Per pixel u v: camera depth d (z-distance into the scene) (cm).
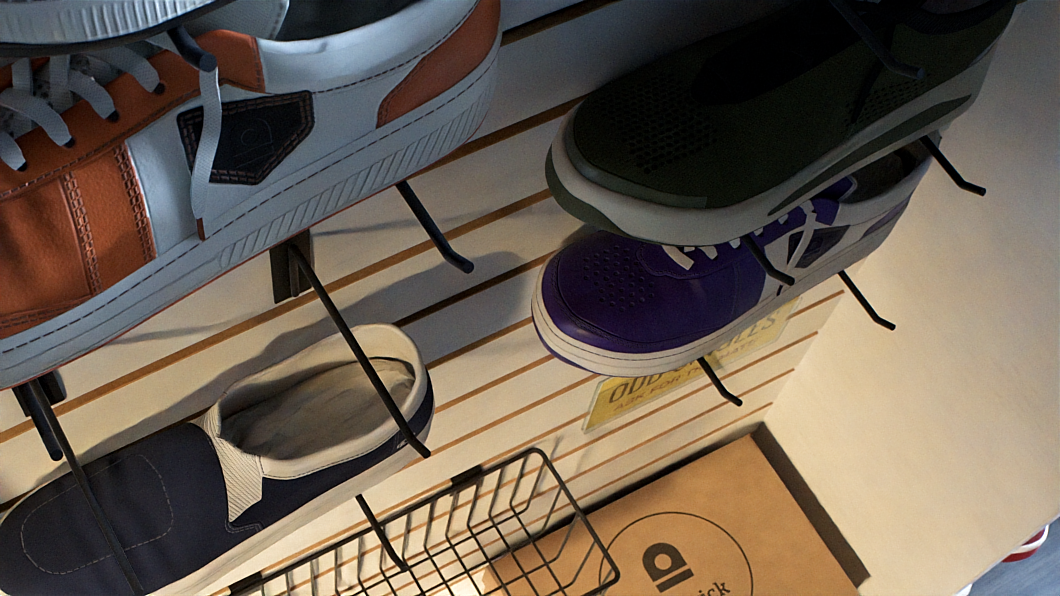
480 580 143.2
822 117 61.0
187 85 39.5
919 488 120.2
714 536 134.7
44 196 40.3
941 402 111.0
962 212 97.2
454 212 71.3
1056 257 90.0
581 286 76.2
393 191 66.5
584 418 112.5
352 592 124.1
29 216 40.4
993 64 86.6
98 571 70.4
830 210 73.5
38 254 41.1
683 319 75.9
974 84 65.8
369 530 108.9
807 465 137.7
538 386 100.6
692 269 75.0
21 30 29.8
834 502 136.0
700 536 134.7
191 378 73.5
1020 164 89.0
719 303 75.8
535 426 108.2
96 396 70.4
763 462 137.7
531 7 58.0
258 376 71.2
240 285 67.4
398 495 106.8
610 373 78.4
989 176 92.5
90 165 40.2
